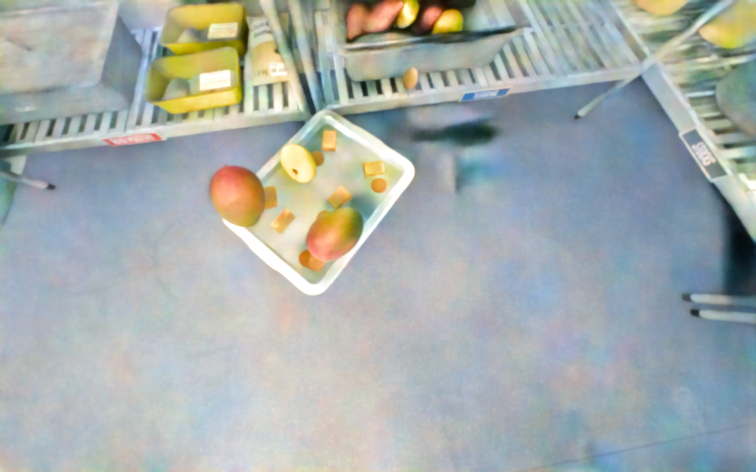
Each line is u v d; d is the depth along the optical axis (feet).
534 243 2.309
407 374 1.967
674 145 2.653
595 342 2.036
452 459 1.791
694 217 2.387
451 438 1.831
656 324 2.079
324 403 1.906
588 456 1.794
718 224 2.363
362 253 2.284
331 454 1.803
